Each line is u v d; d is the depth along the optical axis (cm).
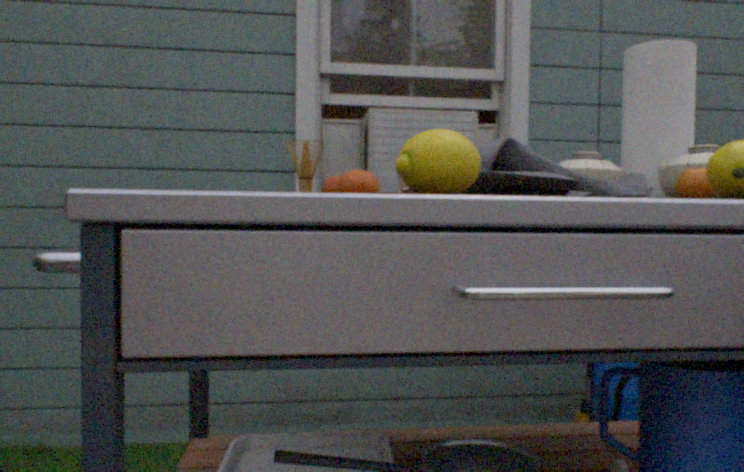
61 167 231.2
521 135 251.9
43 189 230.6
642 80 103.0
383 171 225.5
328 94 249.0
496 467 85.6
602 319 60.4
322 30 243.7
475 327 58.8
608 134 258.4
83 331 54.6
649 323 61.1
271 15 239.0
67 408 234.6
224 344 55.8
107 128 232.8
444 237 58.1
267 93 239.9
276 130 240.9
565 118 255.8
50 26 228.9
